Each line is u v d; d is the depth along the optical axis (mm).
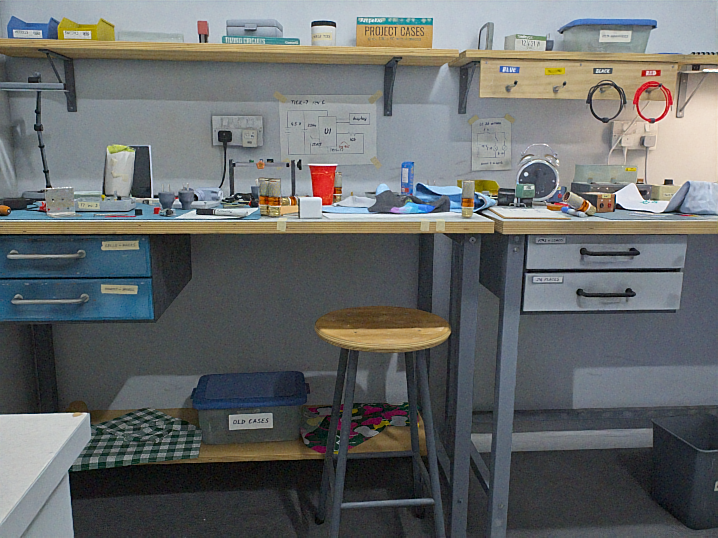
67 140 1882
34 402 2006
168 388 2061
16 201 1491
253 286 2017
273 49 1672
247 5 1849
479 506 1861
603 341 2157
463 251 1444
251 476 2015
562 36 1943
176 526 1749
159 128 1897
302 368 2085
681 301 2151
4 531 449
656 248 1484
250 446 1773
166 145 1909
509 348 1505
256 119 1900
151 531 1725
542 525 1771
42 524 570
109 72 1854
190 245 1880
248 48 1666
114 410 2001
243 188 1953
